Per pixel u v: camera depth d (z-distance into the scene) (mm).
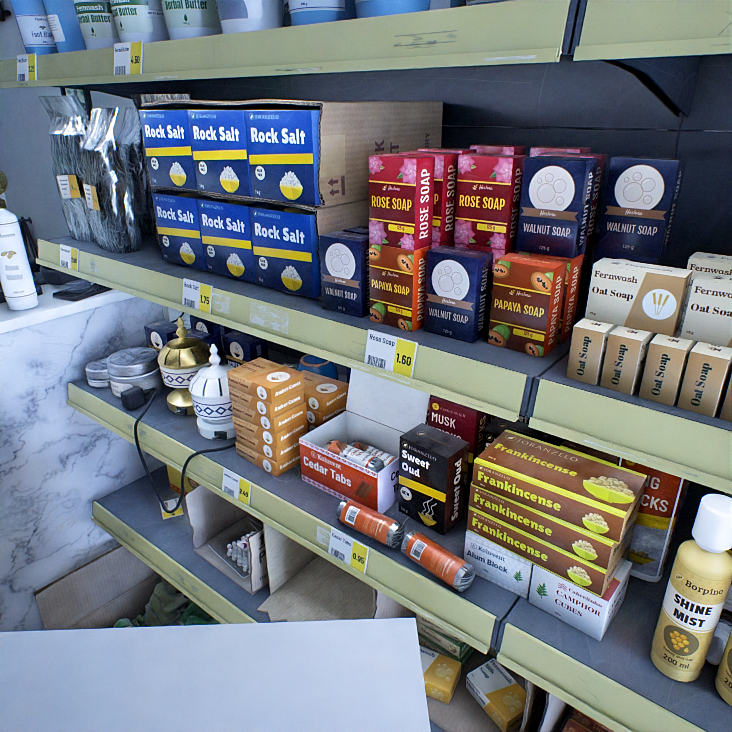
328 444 881
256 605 1060
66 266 1040
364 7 547
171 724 473
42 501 1266
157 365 1165
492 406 556
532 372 552
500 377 553
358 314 695
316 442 909
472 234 629
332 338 677
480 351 599
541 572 652
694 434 457
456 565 690
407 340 610
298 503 852
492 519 676
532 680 629
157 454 1031
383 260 643
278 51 586
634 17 390
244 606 1058
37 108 1922
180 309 843
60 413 1247
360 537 784
